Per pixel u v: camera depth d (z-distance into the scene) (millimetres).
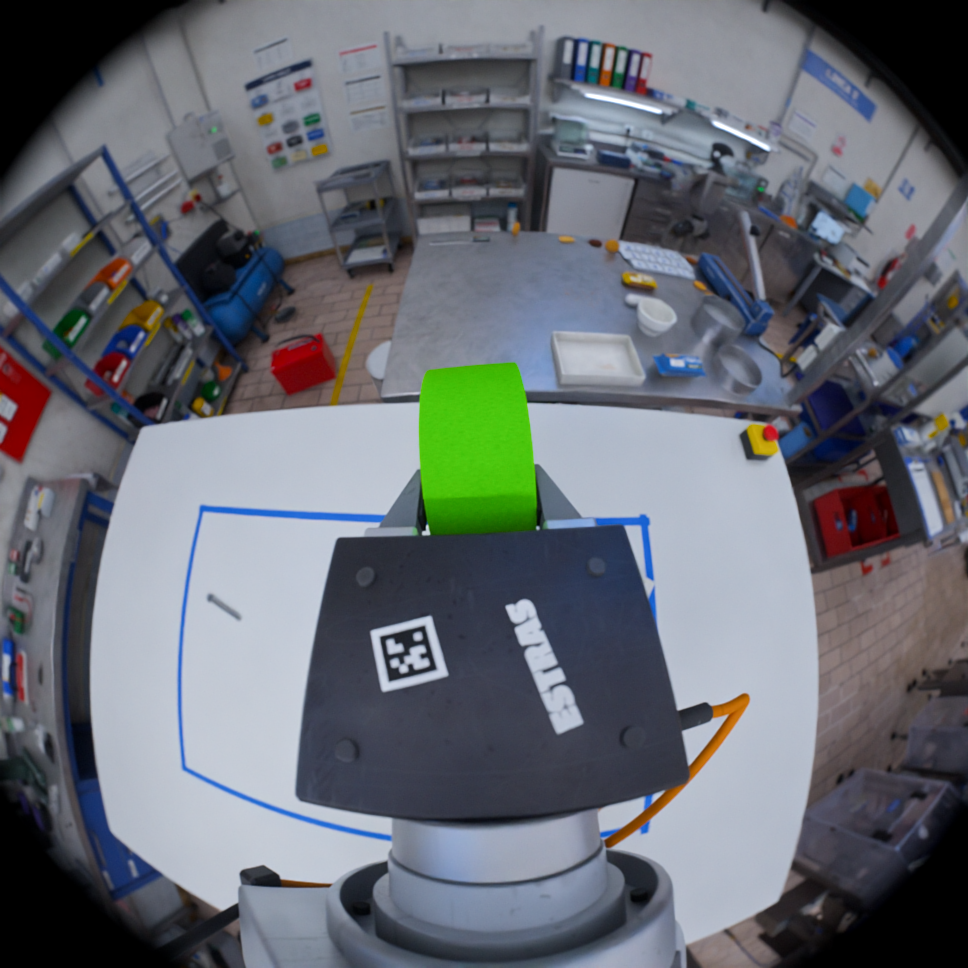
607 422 656
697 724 80
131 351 898
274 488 597
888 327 2095
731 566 536
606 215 1752
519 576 98
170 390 1248
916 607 1125
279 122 1175
